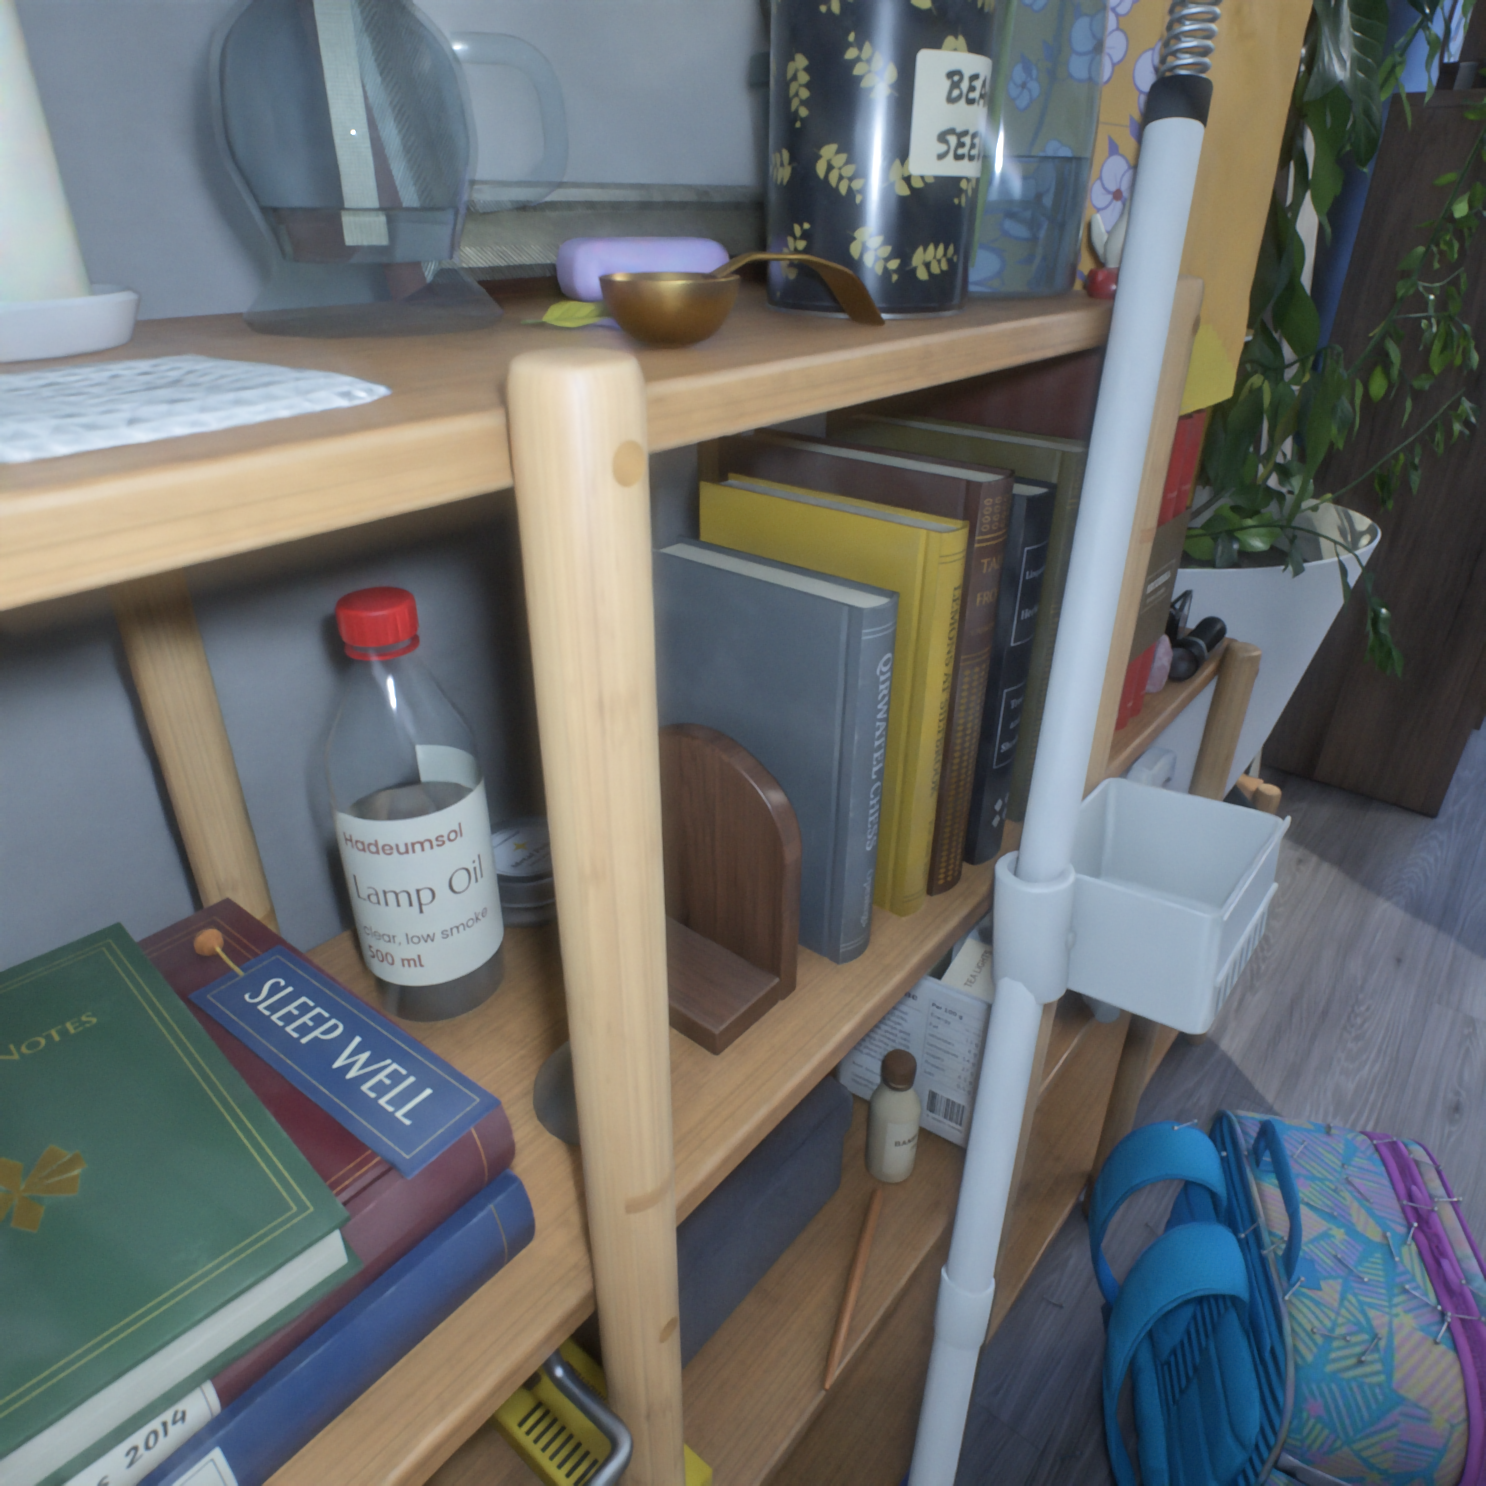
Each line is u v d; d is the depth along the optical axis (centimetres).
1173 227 43.3
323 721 63.9
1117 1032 140.3
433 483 21.2
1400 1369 67.3
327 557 60.7
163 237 48.8
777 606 45.7
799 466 52.2
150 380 23.3
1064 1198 116.8
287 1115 34.7
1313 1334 68.9
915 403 62.9
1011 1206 76.1
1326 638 201.9
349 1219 28.7
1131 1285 77.1
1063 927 49.2
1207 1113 135.4
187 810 46.0
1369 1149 82.5
